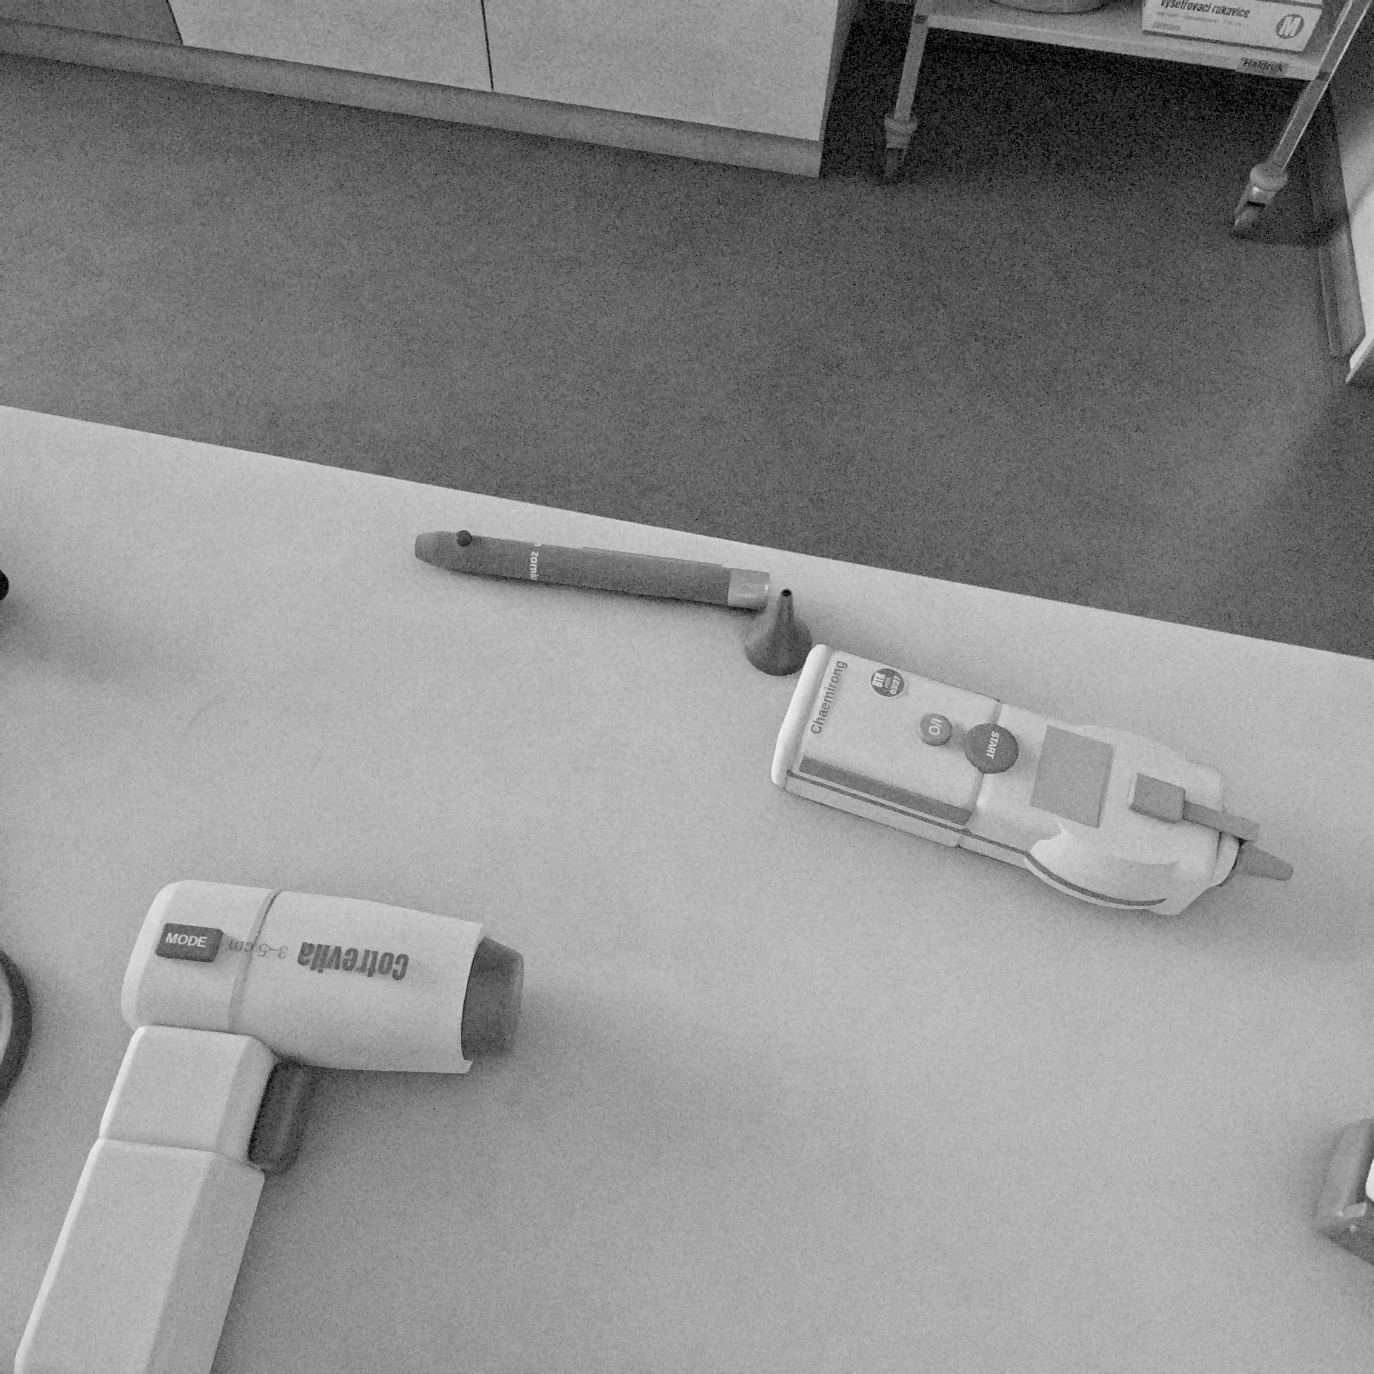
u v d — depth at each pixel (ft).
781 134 6.161
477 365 5.674
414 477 5.277
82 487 1.446
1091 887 1.130
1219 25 5.503
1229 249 6.291
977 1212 1.024
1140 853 1.099
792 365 5.727
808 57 5.786
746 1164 1.041
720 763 1.259
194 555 1.393
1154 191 6.551
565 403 5.550
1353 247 6.074
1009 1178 1.040
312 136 6.640
